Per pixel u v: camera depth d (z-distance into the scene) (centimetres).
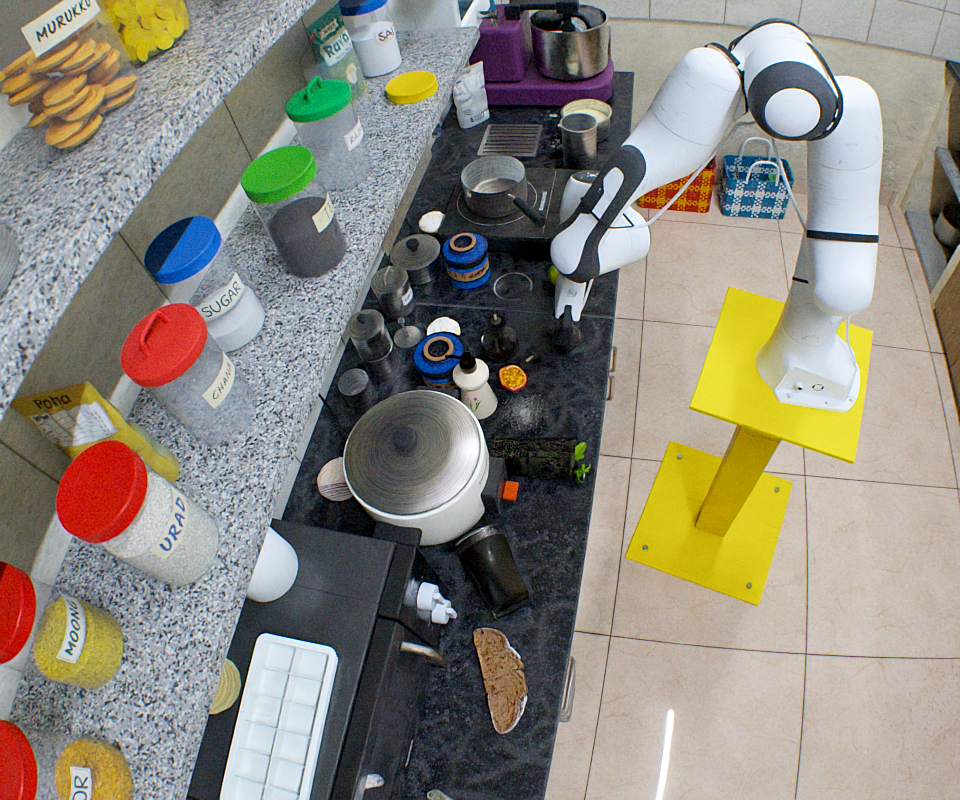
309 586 80.3
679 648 168.3
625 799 146.8
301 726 69.3
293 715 70.2
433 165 170.5
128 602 58.4
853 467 190.3
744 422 110.4
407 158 93.9
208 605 57.5
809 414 109.3
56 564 61.2
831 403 108.9
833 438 105.9
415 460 97.3
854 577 170.4
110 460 49.4
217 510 63.5
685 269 247.3
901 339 215.0
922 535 173.1
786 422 109.2
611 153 163.9
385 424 102.0
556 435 117.8
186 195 78.8
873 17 183.3
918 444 190.5
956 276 196.9
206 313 68.9
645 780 148.9
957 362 194.7
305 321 77.0
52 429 55.3
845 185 72.7
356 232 85.3
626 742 155.7
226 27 52.6
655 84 238.4
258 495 63.9
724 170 251.9
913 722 142.4
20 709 51.9
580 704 163.5
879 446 192.8
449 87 107.4
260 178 69.5
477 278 138.9
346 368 133.4
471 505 100.5
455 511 97.5
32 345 32.9
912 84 201.6
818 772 141.1
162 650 55.1
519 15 161.6
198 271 64.1
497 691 92.1
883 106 215.1
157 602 58.1
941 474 182.9
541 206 145.2
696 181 250.8
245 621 78.3
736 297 126.7
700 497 192.1
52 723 51.0
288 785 65.2
